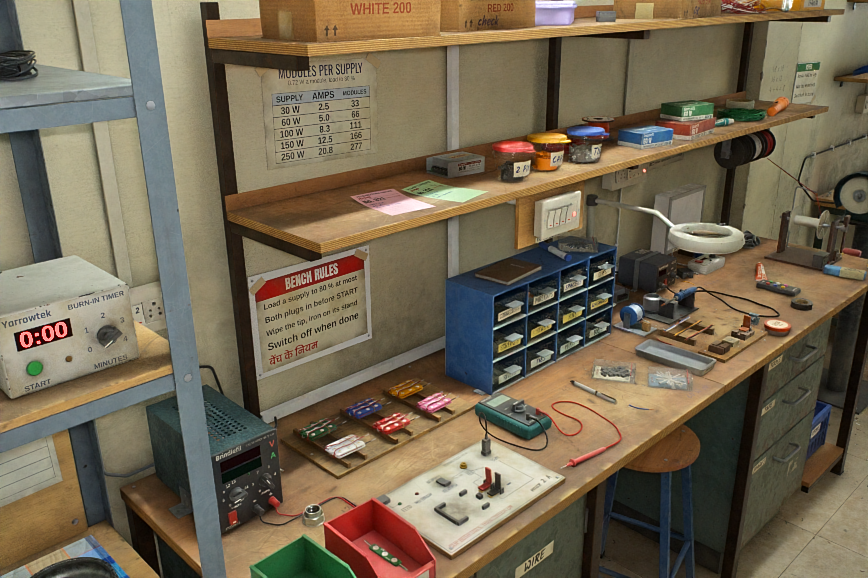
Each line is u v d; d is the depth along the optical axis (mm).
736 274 2650
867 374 3798
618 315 2331
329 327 1843
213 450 1364
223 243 1593
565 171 1822
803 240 3866
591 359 2057
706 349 2083
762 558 2588
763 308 2369
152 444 1536
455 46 1878
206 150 1515
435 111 1913
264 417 1753
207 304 1602
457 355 1932
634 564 2568
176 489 1505
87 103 860
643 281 2494
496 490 1492
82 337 971
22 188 1280
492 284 1857
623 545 2656
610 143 2141
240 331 1624
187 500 1471
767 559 2583
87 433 1465
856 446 3208
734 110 2547
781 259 2765
